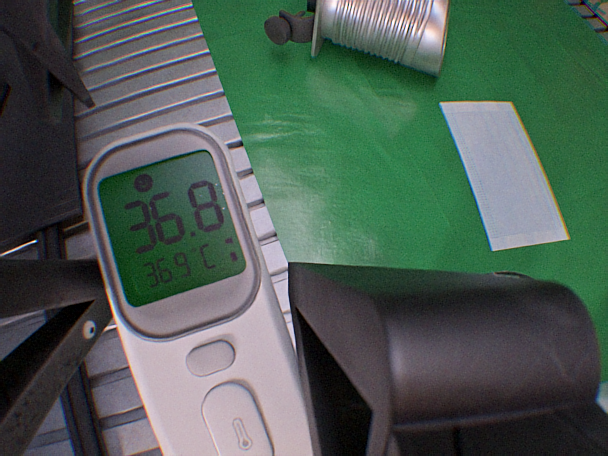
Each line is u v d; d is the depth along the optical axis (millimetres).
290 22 354
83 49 405
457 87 397
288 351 80
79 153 347
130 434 258
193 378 75
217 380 76
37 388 62
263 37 413
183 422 73
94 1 444
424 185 346
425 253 321
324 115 371
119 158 79
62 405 244
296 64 397
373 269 60
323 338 50
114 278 76
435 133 370
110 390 269
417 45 337
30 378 61
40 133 325
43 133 325
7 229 287
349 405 62
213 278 80
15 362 64
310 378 67
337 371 69
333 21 348
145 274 78
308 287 64
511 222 333
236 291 80
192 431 73
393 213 334
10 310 56
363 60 404
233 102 374
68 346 73
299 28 358
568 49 447
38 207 295
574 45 453
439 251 322
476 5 465
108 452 251
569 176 361
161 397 73
